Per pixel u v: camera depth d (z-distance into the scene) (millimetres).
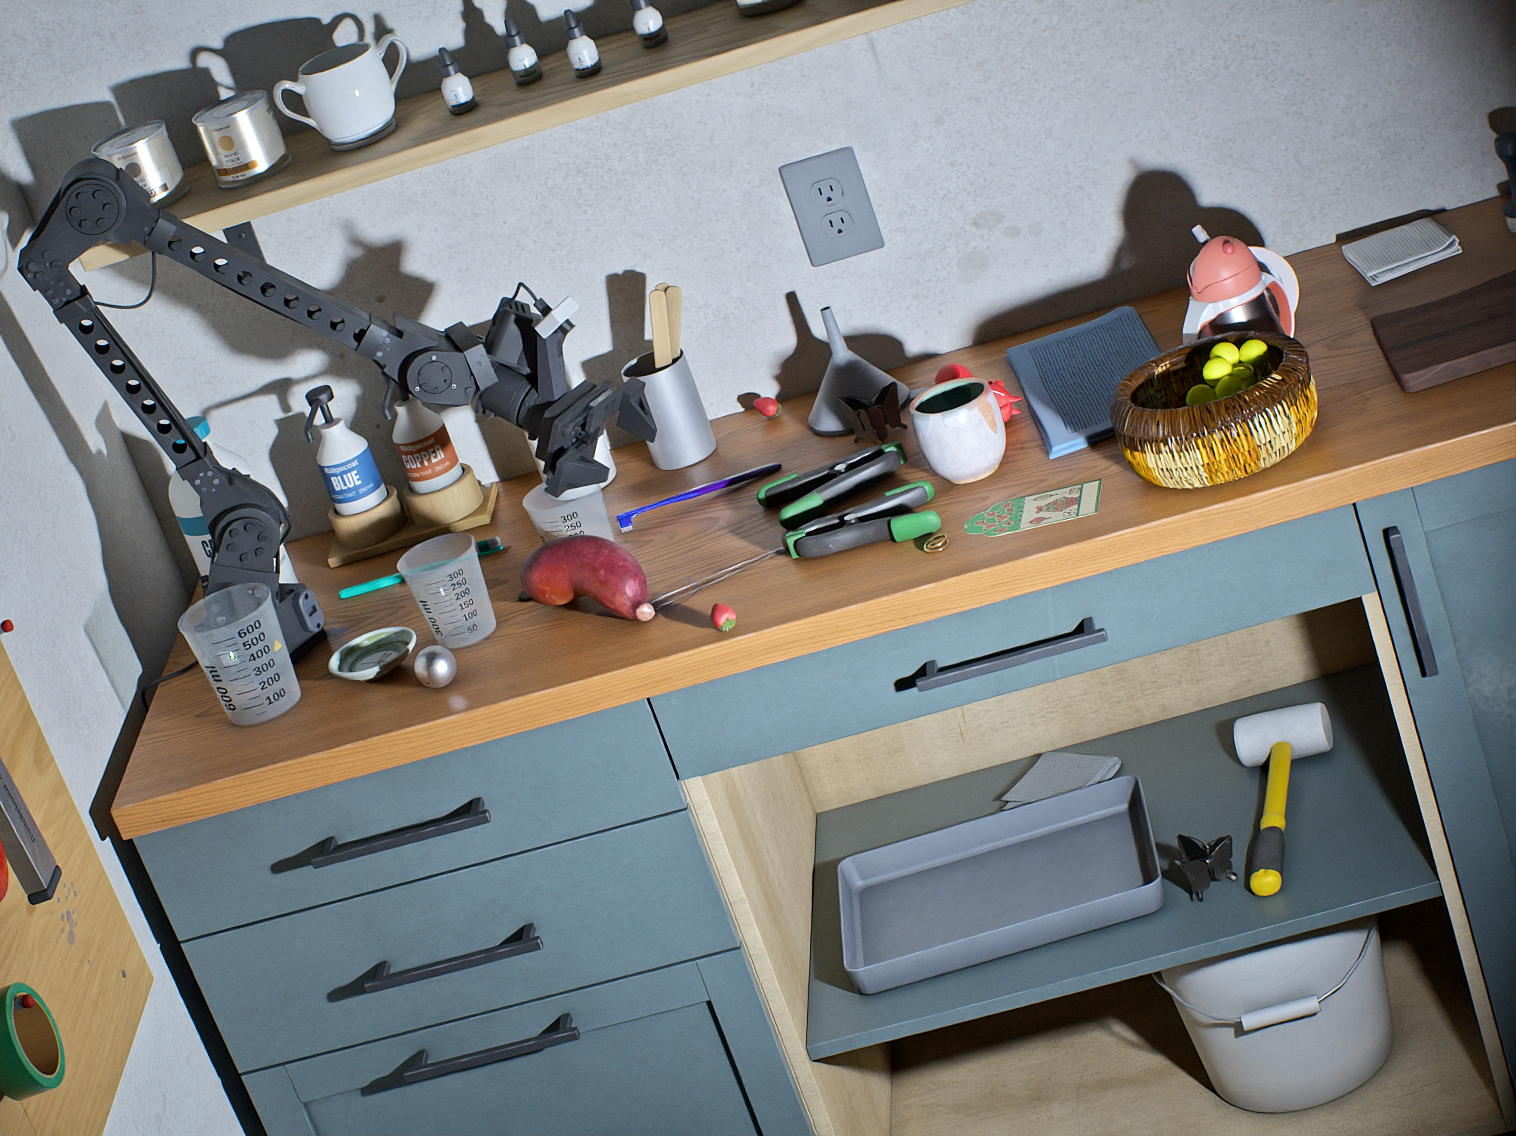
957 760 4375
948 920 4083
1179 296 4107
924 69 4047
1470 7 3983
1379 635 3703
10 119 4124
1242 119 4051
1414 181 4070
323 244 4168
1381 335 3781
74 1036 3548
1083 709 4339
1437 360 3683
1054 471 3800
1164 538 3625
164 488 4304
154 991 3881
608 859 3831
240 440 4273
